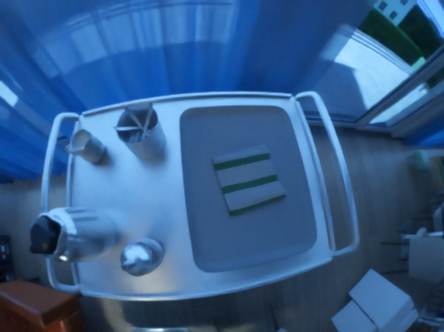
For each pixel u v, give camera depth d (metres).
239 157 0.433
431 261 0.649
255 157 0.438
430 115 1.068
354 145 1.609
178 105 0.469
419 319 1.062
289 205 0.430
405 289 1.232
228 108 0.468
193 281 0.357
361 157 1.584
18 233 0.869
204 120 0.461
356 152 1.588
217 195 0.413
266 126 0.482
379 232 1.384
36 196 1.021
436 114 0.999
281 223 0.415
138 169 0.408
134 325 0.912
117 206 0.377
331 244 0.414
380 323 0.623
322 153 1.503
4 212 0.860
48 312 0.412
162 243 0.371
